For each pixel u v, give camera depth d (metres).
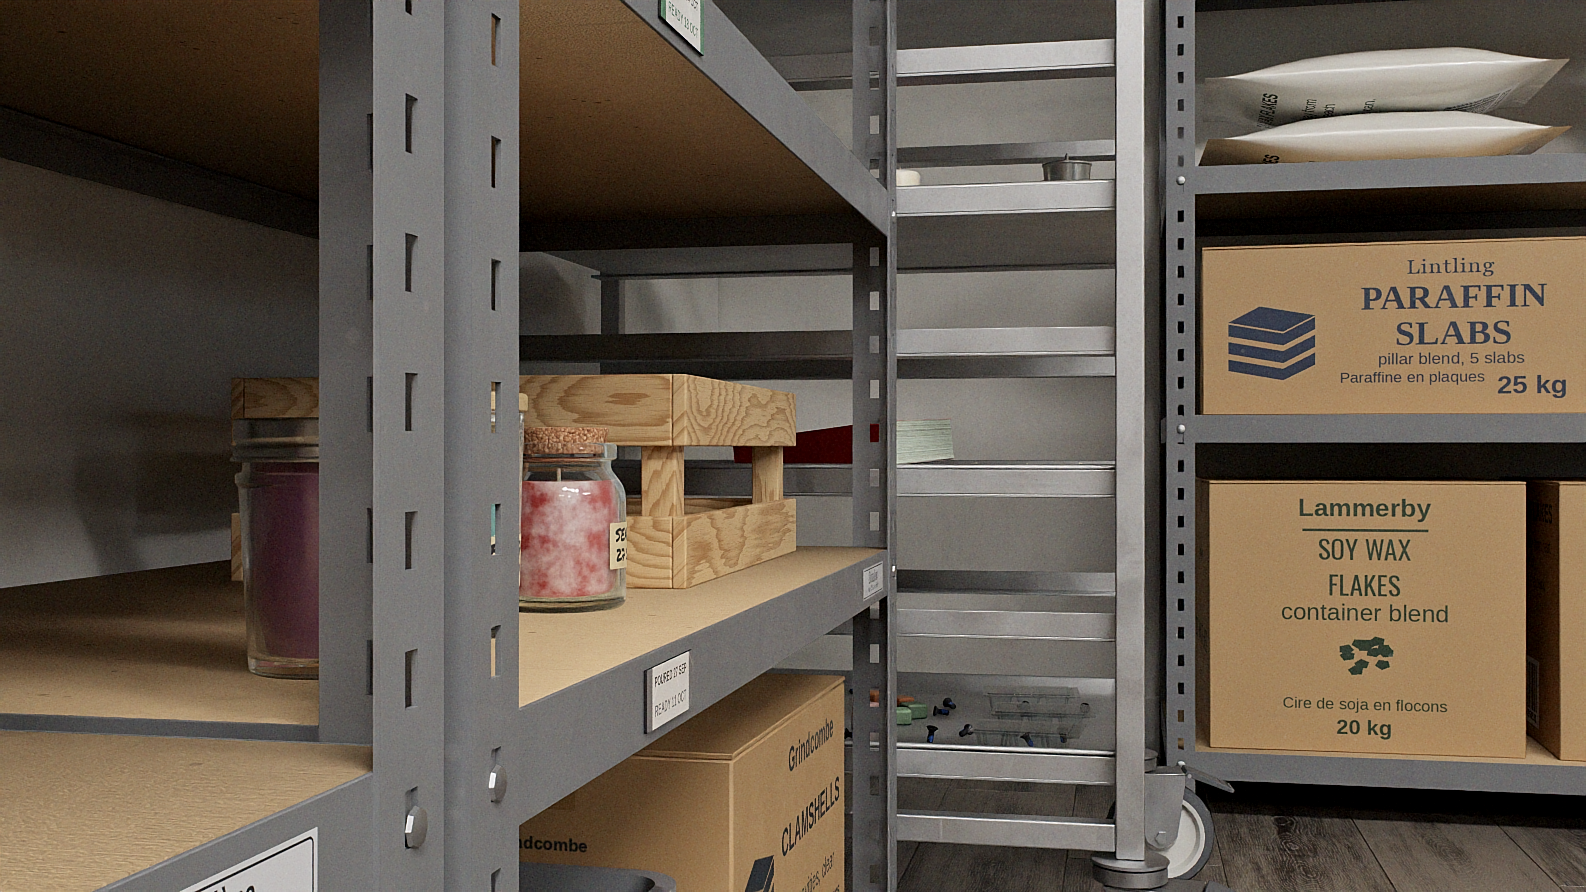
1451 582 2.135
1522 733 2.118
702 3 0.737
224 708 0.520
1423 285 2.144
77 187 1.089
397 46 0.427
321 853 0.390
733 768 0.964
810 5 1.674
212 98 0.921
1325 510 2.166
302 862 0.380
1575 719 2.100
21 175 1.033
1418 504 2.143
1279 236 2.616
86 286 1.098
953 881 1.886
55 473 1.066
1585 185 2.257
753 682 1.256
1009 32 1.783
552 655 0.653
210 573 1.078
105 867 0.323
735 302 2.806
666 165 1.140
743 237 1.390
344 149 0.460
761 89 0.865
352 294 0.459
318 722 0.494
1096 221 1.491
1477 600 2.129
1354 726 2.158
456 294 0.476
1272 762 2.148
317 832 0.388
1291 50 2.613
